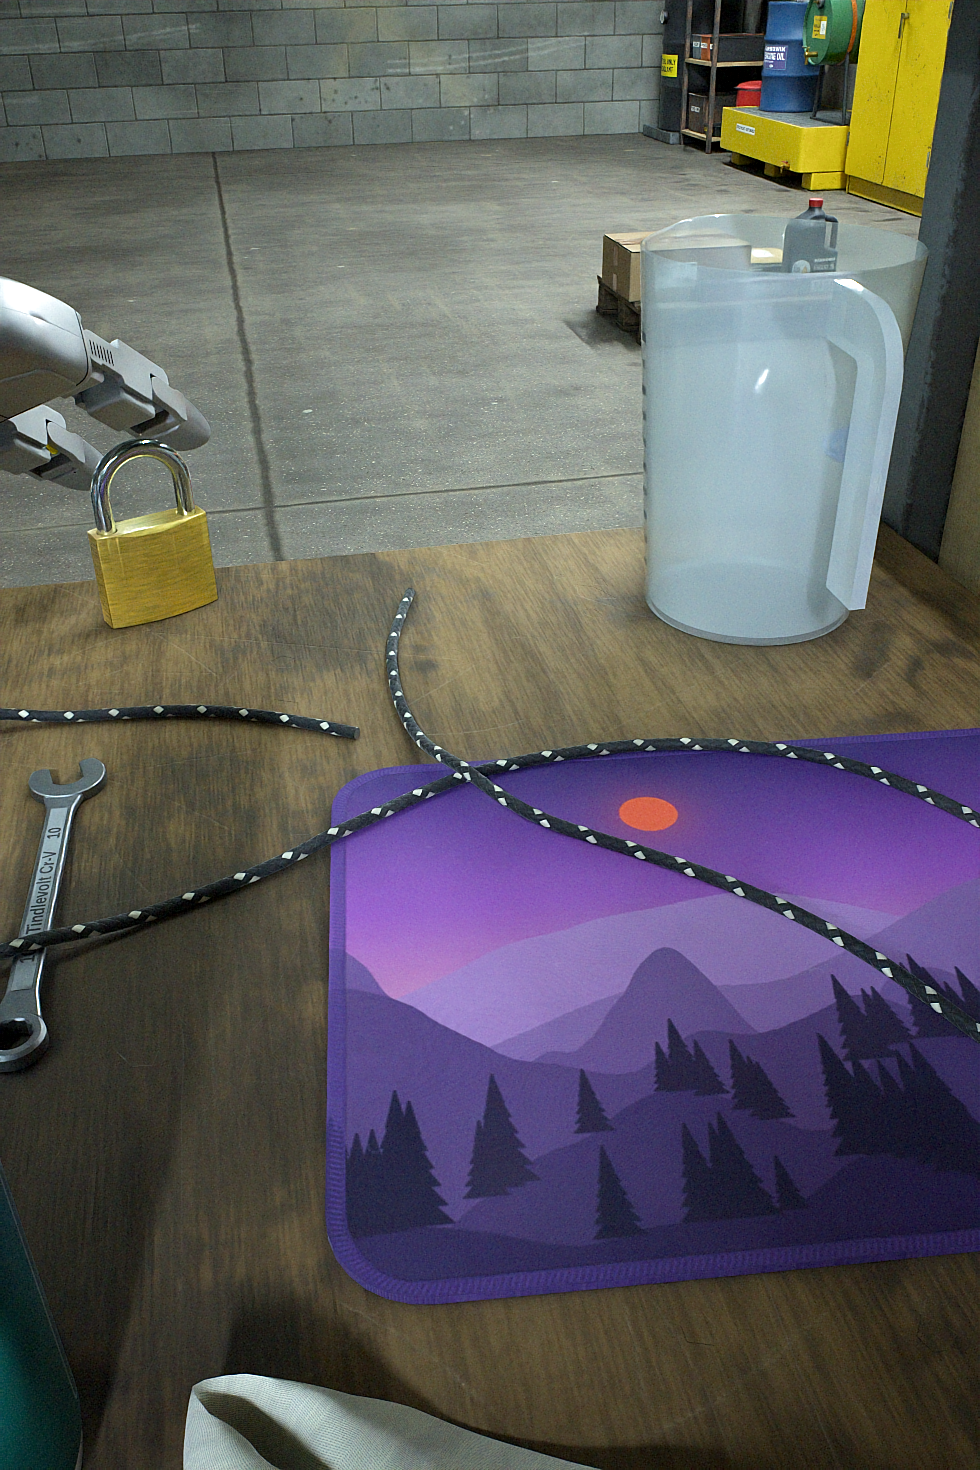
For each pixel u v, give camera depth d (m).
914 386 0.593
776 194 7.113
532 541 0.617
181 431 0.574
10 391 0.489
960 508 0.608
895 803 0.417
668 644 0.522
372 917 0.372
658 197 7.087
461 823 0.412
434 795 0.426
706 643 0.522
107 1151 0.303
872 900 0.375
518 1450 0.237
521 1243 0.276
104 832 0.416
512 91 9.464
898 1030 0.329
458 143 9.409
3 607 0.564
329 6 8.935
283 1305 0.267
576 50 9.406
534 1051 0.325
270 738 0.464
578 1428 0.244
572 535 0.623
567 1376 0.253
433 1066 0.321
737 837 0.403
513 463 3.354
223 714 0.475
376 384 4.011
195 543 0.546
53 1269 0.276
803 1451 0.239
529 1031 0.331
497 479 3.253
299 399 3.887
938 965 0.350
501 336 4.498
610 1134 0.302
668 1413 0.246
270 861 0.393
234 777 0.442
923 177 6.266
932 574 0.576
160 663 0.516
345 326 4.666
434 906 0.376
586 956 0.356
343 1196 0.288
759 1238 0.276
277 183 7.823
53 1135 0.308
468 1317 0.264
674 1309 0.265
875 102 6.623
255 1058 0.328
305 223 6.570
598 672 0.503
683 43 8.909
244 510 3.100
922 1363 0.253
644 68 9.568
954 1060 0.320
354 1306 0.267
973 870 0.386
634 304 4.357
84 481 0.599
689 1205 0.284
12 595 0.575
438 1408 0.247
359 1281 0.271
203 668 0.512
